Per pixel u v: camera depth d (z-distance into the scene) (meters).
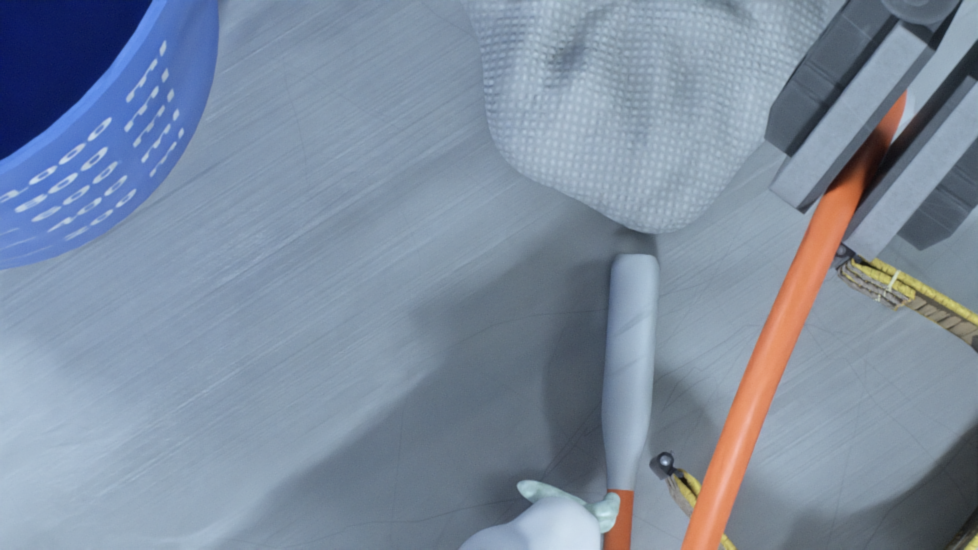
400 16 0.548
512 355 0.541
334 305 0.541
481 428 0.539
